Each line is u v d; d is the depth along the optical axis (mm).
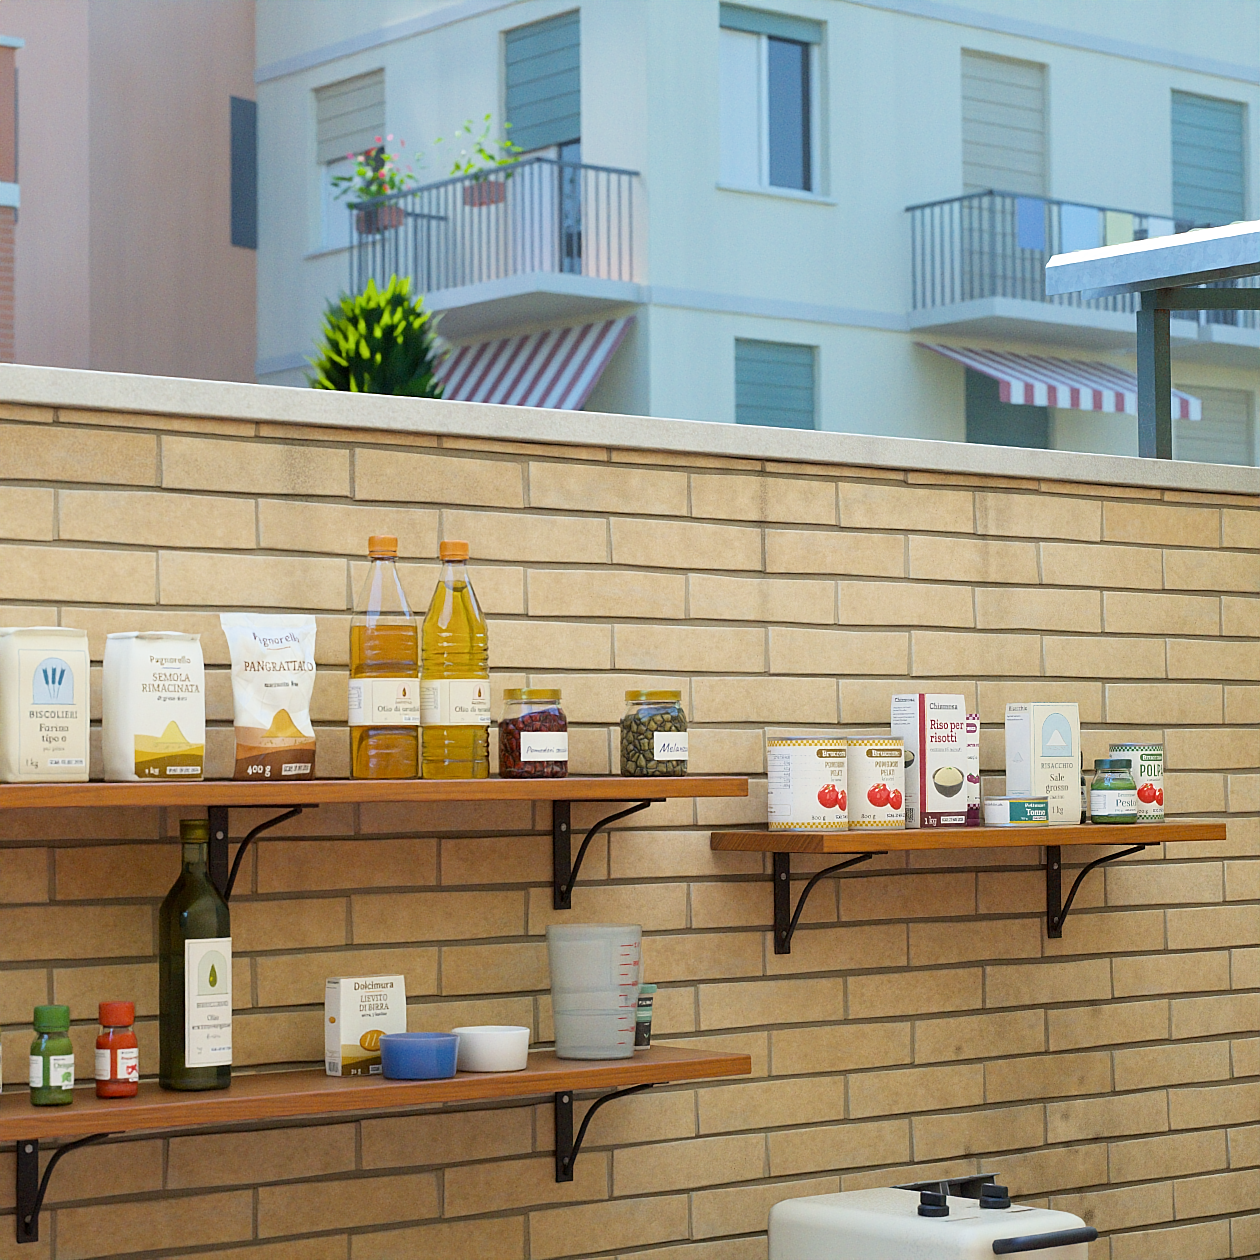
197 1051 3386
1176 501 4623
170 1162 3514
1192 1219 4594
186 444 3561
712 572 4056
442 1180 3751
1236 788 4683
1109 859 4339
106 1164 3464
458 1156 3763
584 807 3903
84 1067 3451
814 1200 3890
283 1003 3616
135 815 3504
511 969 3823
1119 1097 4498
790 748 3949
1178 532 4625
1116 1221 4484
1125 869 4524
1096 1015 4473
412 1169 3727
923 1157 4248
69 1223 3432
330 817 3666
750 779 4085
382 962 3704
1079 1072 4450
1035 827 4112
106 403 3475
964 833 4016
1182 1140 4581
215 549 3586
